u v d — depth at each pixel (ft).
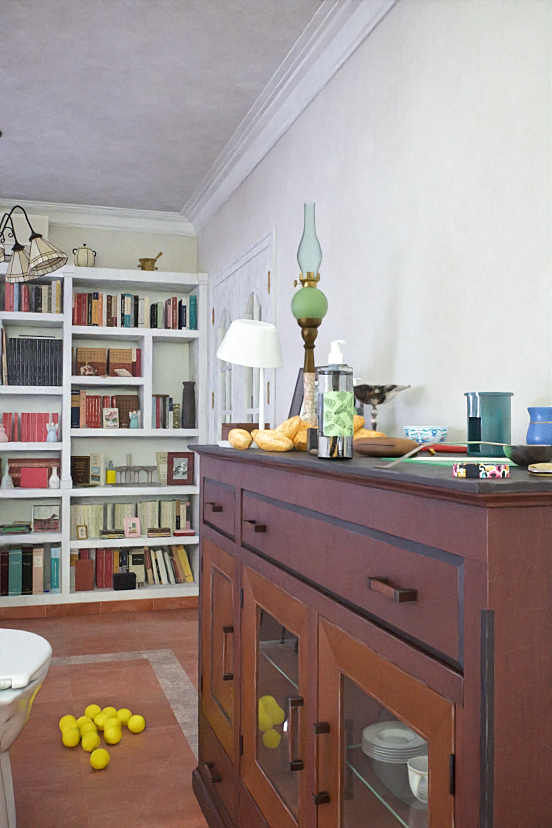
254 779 6.219
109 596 16.115
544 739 3.066
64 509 15.886
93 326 16.234
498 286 6.234
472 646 3.101
